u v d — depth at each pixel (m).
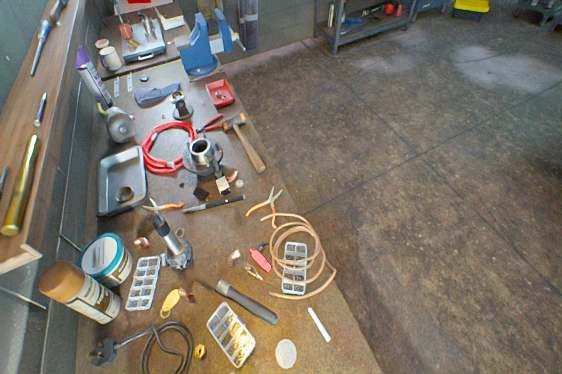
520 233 1.710
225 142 1.009
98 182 0.868
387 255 1.665
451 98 2.601
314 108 2.611
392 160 2.146
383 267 1.620
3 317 0.459
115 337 0.619
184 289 0.662
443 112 2.478
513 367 1.291
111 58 1.349
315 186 2.023
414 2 3.286
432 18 3.727
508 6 3.847
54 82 0.621
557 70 2.804
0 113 0.554
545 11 3.291
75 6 0.933
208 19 2.821
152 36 1.457
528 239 1.683
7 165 0.457
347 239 1.744
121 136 1.010
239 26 3.018
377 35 3.493
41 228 0.383
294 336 0.602
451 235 1.725
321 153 2.232
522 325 1.397
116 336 0.620
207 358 0.585
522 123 2.335
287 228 0.772
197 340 0.607
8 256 0.351
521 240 1.681
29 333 0.501
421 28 3.555
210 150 0.867
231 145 0.997
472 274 1.569
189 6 2.663
